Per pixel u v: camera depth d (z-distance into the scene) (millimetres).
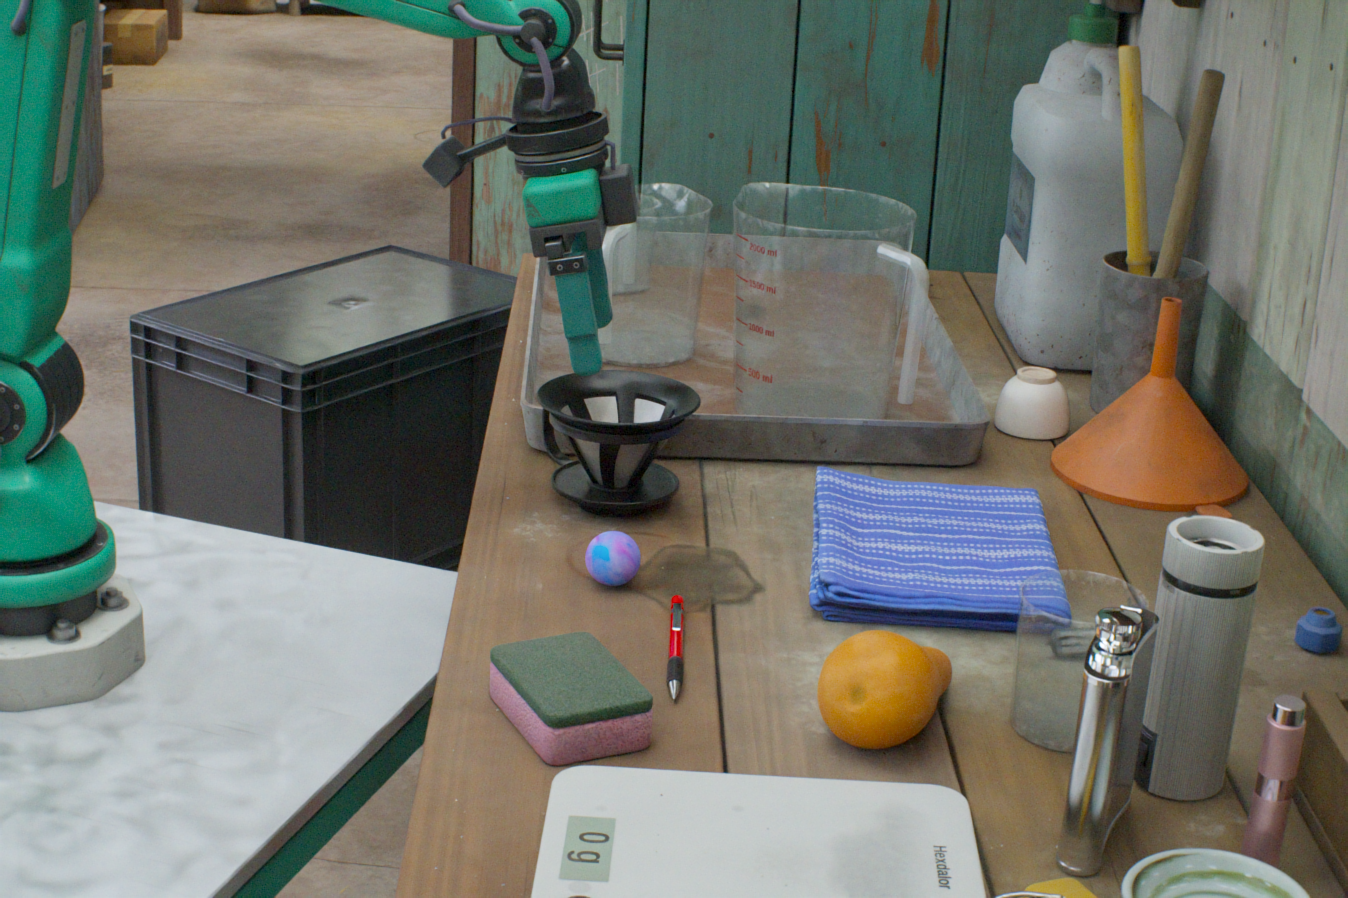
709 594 1335
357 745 1444
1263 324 1623
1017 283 1840
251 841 1315
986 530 1431
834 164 2129
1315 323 1497
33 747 1409
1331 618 1289
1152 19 1997
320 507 3040
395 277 3404
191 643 1578
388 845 2538
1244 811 1102
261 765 1408
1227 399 1716
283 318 3163
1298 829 1085
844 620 1305
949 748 1171
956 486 1505
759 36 2079
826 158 2126
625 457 1429
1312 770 1082
